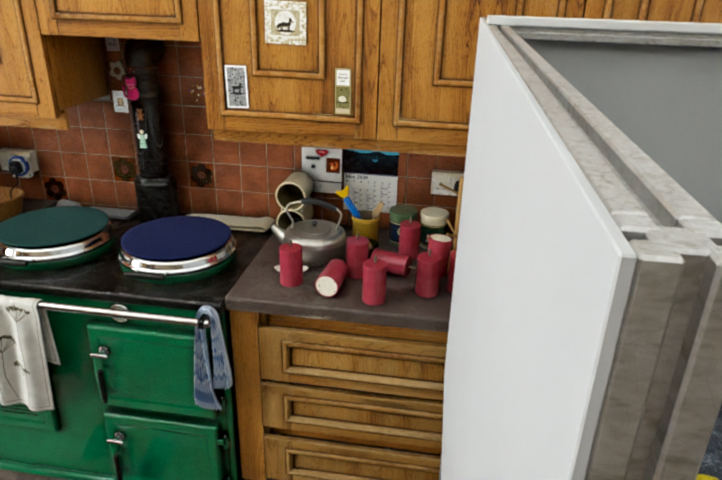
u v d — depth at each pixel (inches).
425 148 75.98
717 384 8.14
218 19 71.25
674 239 8.12
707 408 8.31
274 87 73.82
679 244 7.97
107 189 98.60
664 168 56.40
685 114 54.21
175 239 80.58
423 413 76.07
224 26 71.75
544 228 13.01
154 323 75.88
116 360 77.70
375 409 76.93
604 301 8.08
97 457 87.41
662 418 8.83
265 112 75.04
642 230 8.44
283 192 89.46
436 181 87.98
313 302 71.97
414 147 76.15
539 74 23.60
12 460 90.51
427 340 73.71
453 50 68.88
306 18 69.94
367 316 70.54
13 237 79.72
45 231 81.82
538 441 11.73
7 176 100.53
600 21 43.93
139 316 71.30
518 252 16.70
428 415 76.01
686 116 54.27
